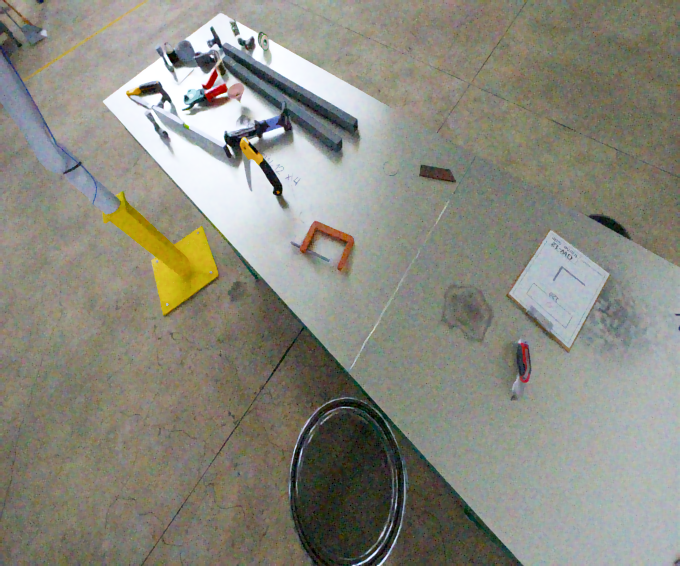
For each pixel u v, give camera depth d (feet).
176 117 3.868
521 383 2.199
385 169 3.320
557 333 2.355
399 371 2.367
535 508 1.914
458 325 2.478
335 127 3.712
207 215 3.294
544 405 2.161
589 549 1.805
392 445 2.612
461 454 2.083
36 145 3.299
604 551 1.794
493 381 2.265
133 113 4.292
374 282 2.729
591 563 1.777
